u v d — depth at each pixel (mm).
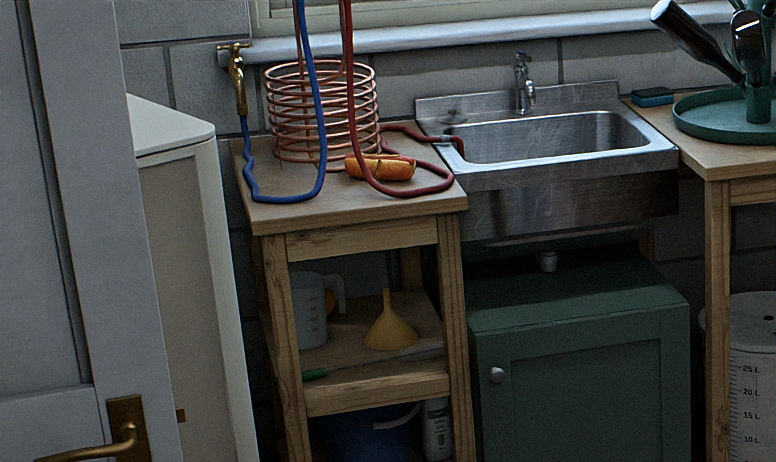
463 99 3579
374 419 3361
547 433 3408
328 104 3113
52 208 1760
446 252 3086
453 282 3116
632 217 3368
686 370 3472
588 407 3422
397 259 3684
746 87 3478
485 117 3571
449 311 3137
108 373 1841
